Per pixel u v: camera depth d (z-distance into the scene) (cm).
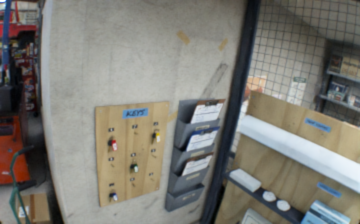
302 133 103.7
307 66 222.2
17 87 273.1
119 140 102.1
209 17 112.7
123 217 123.1
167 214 149.4
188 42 110.0
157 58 102.1
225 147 151.2
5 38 666.3
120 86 95.1
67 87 80.3
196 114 117.2
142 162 115.8
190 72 117.7
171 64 108.2
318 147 89.1
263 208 125.5
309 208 99.9
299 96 231.6
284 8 156.6
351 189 73.6
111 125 96.8
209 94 133.1
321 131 94.9
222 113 147.7
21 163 211.1
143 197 127.9
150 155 117.7
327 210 86.8
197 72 120.9
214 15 114.4
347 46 248.9
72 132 87.6
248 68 132.0
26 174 218.2
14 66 231.1
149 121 109.6
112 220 118.3
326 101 293.4
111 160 102.8
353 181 70.9
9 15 650.4
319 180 95.9
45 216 162.8
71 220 100.1
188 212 165.8
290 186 110.2
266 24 147.2
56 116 81.0
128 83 97.1
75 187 96.3
